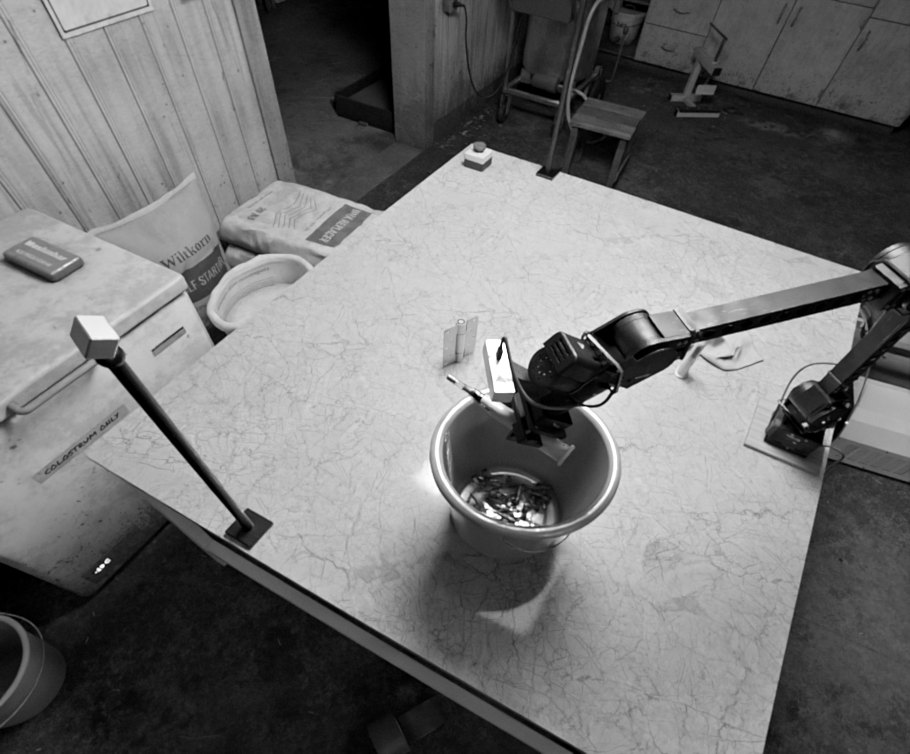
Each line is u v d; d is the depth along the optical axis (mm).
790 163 3571
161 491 1038
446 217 1629
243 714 1498
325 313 1355
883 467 2059
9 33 1354
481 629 922
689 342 663
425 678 1396
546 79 3395
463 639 910
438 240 1559
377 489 1070
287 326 1320
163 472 1063
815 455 1169
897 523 1987
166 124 1824
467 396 896
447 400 1213
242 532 987
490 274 1482
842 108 3859
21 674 1305
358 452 1119
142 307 1300
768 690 889
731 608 968
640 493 1100
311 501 1046
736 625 950
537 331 1361
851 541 1932
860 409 1980
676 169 3428
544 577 983
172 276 1355
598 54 4397
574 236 1610
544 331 1362
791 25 3645
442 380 1247
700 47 3811
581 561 1006
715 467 1148
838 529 1958
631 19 4198
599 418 885
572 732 836
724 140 3707
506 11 3446
